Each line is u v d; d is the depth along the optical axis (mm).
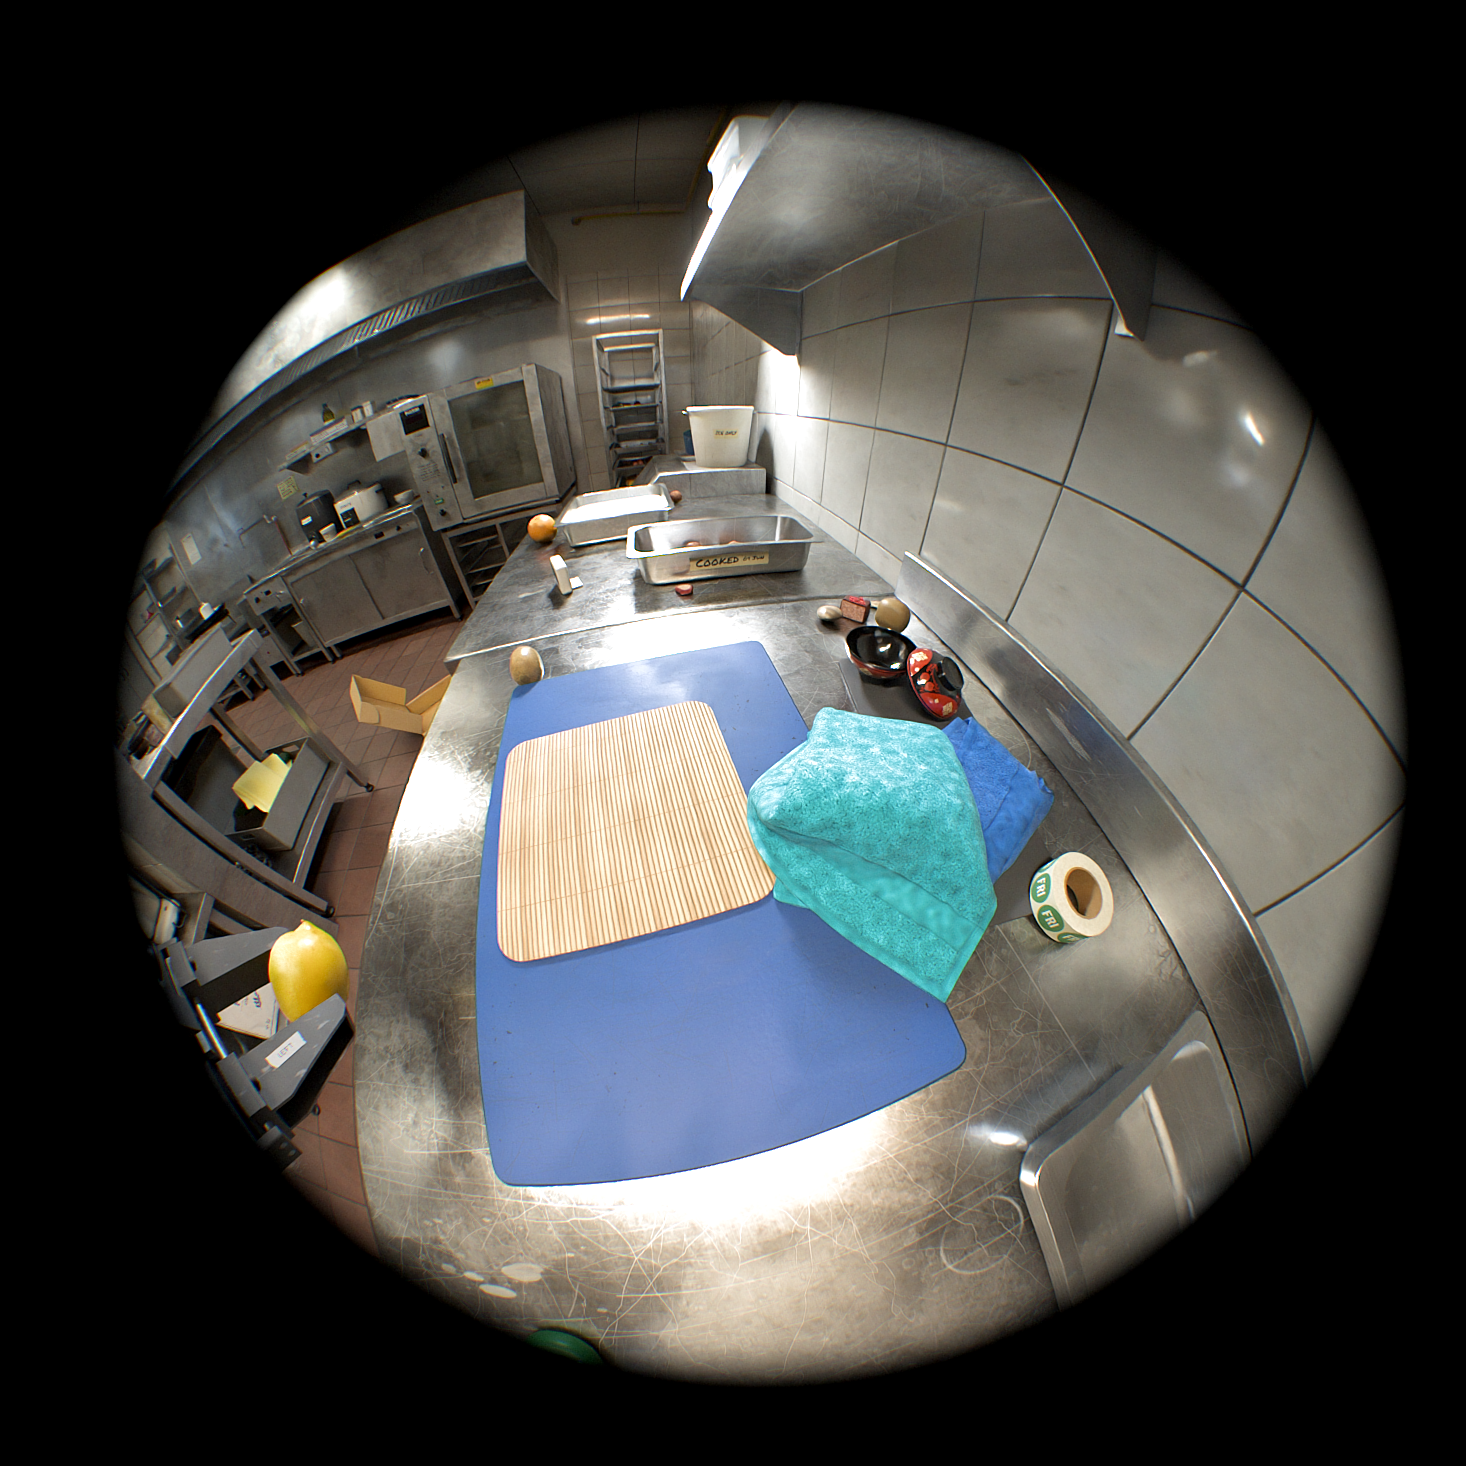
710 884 247
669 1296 79
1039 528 317
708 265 412
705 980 206
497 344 1412
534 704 364
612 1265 90
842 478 679
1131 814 260
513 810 276
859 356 484
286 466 1078
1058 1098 152
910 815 217
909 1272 88
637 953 215
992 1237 95
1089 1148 120
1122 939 222
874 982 206
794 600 561
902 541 560
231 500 1000
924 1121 158
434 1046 164
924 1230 108
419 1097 137
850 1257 100
